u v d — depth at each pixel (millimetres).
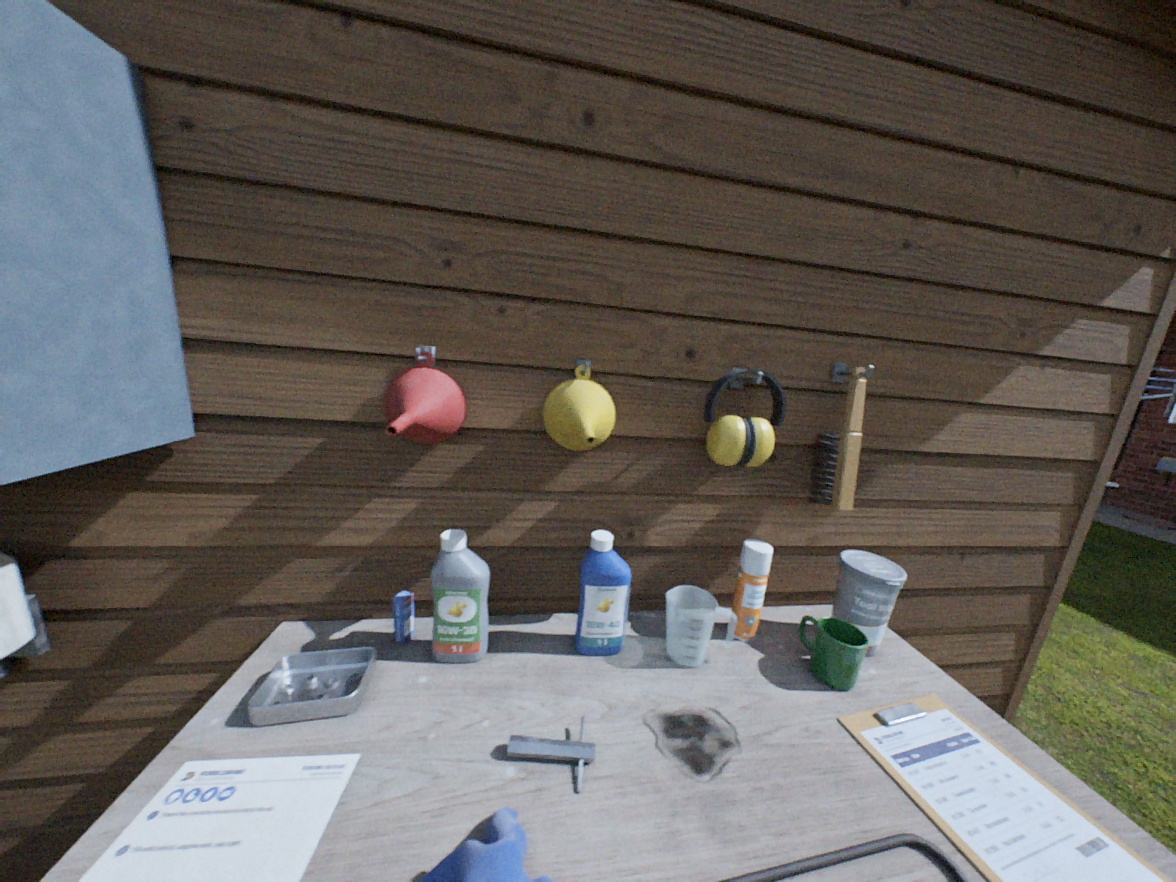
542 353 699
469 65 586
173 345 590
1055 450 952
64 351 454
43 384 437
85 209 468
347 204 604
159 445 635
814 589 928
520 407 715
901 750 581
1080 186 802
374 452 693
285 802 452
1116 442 973
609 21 601
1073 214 811
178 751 496
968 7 684
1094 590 2853
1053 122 758
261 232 591
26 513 625
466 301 662
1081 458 971
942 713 653
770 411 802
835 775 540
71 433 465
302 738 526
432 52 575
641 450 777
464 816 455
